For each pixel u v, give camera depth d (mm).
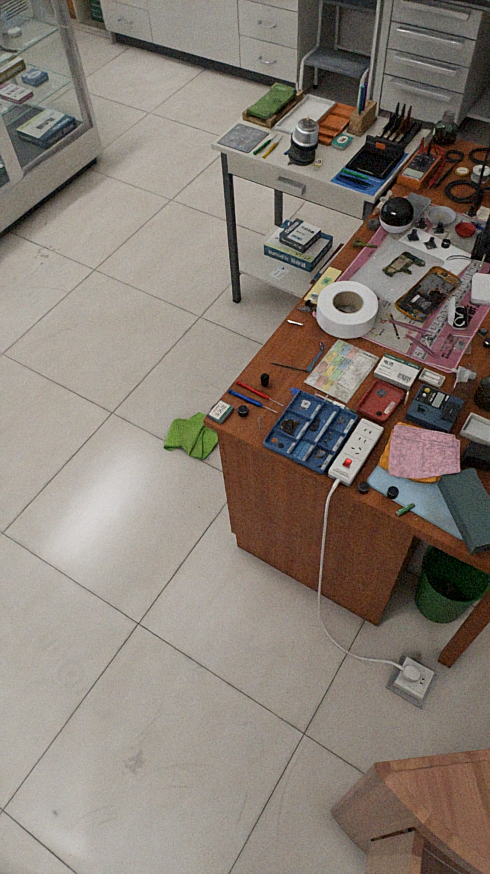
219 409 1515
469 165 2040
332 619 1987
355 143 2134
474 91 3185
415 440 1417
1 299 2857
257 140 2162
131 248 3021
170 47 3931
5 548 2166
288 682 1886
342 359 1600
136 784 1750
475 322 1653
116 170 3382
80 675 1920
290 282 2606
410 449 1402
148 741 1810
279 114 2235
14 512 2243
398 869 983
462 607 1804
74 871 1645
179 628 1989
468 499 1316
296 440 1453
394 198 1805
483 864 840
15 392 2550
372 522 1486
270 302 2782
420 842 919
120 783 1753
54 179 3175
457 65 2959
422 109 3198
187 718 1841
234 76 3890
